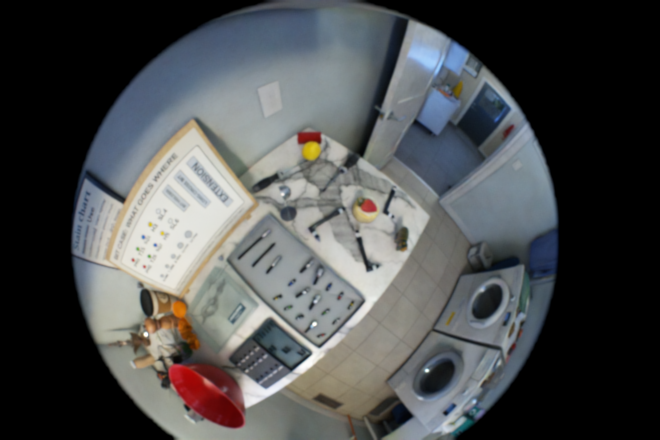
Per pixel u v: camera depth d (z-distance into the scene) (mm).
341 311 410
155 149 175
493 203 811
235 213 435
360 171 517
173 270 346
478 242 1269
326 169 516
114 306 168
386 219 477
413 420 446
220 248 449
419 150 1706
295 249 448
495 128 1047
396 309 1246
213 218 388
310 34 147
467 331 700
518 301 312
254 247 447
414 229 472
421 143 1754
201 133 237
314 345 376
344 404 984
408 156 1656
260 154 503
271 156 529
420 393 569
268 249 441
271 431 417
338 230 466
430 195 1528
